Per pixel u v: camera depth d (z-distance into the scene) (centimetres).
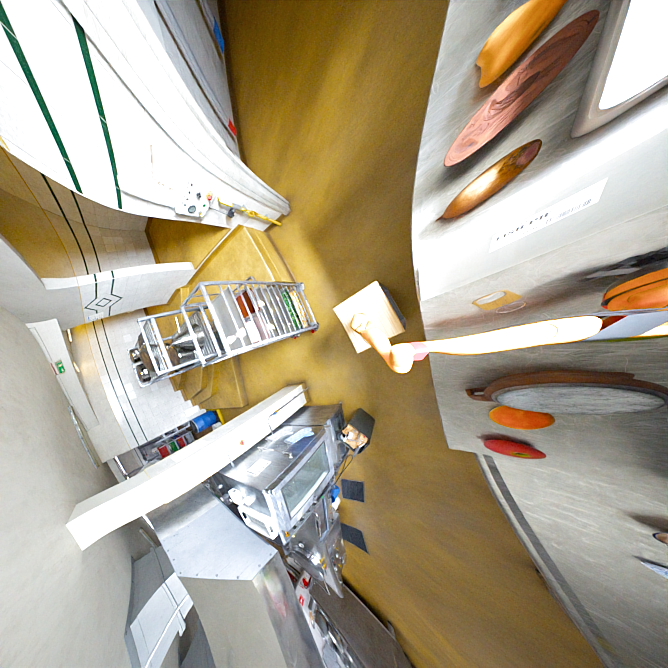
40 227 223.3
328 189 140.9
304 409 260.8
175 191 113.2
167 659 161.9
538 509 83.7
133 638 122.2
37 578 77.0
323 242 161.5
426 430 149.5
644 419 59.7
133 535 233.8
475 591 183.2
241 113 177.0
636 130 51.5
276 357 292.6
